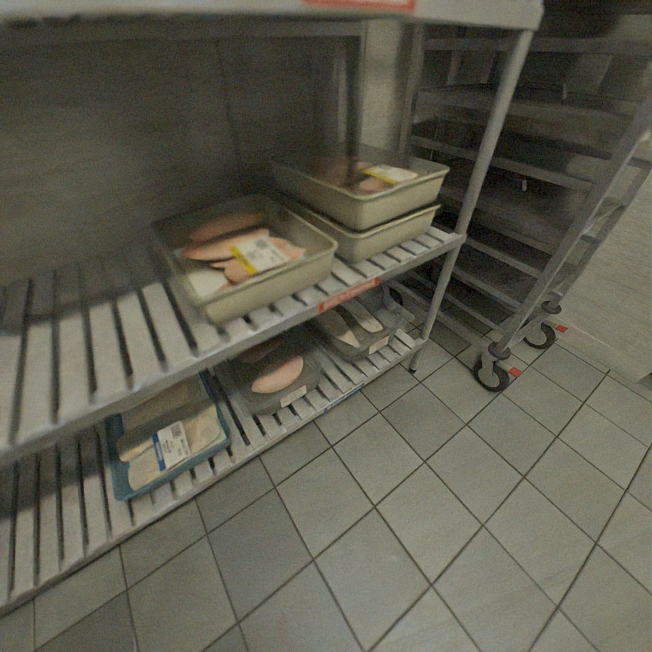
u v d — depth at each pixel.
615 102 0.612
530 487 0.780
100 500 0.603
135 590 0.639
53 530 0.561
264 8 0.227
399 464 0.838
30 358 0.407
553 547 0.681
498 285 0.831
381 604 0.619
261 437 0.702
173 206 0.670
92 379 0.803
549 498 0.759
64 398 0.358
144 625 0.596
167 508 0.604
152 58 0.501
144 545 0.702
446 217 1.166
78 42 0.413
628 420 0.909
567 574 0.642
